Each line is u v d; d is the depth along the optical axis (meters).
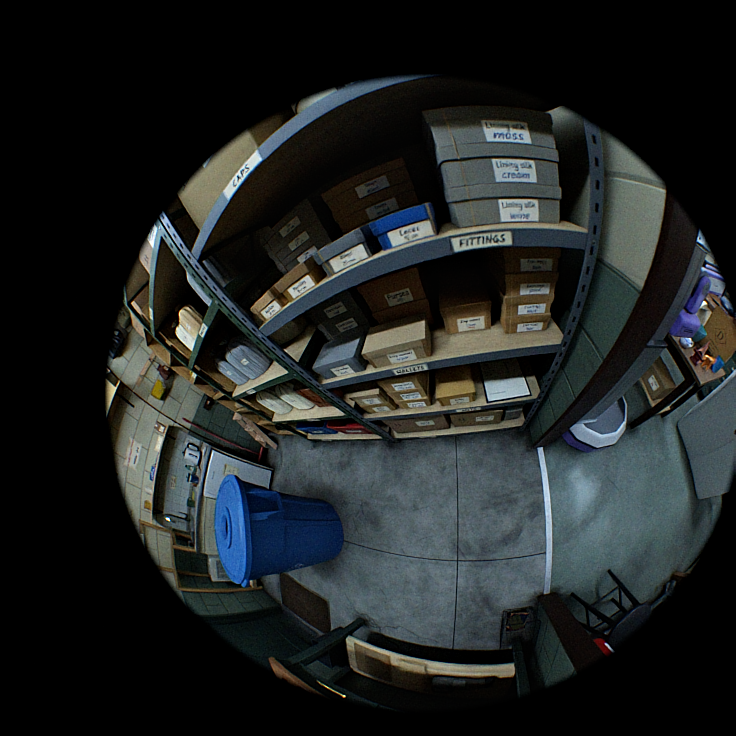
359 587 0.809
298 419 1.063
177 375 0.740
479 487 1.048
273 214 0.312
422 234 0.263
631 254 0.129
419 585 0.771
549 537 0.725
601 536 0.568
